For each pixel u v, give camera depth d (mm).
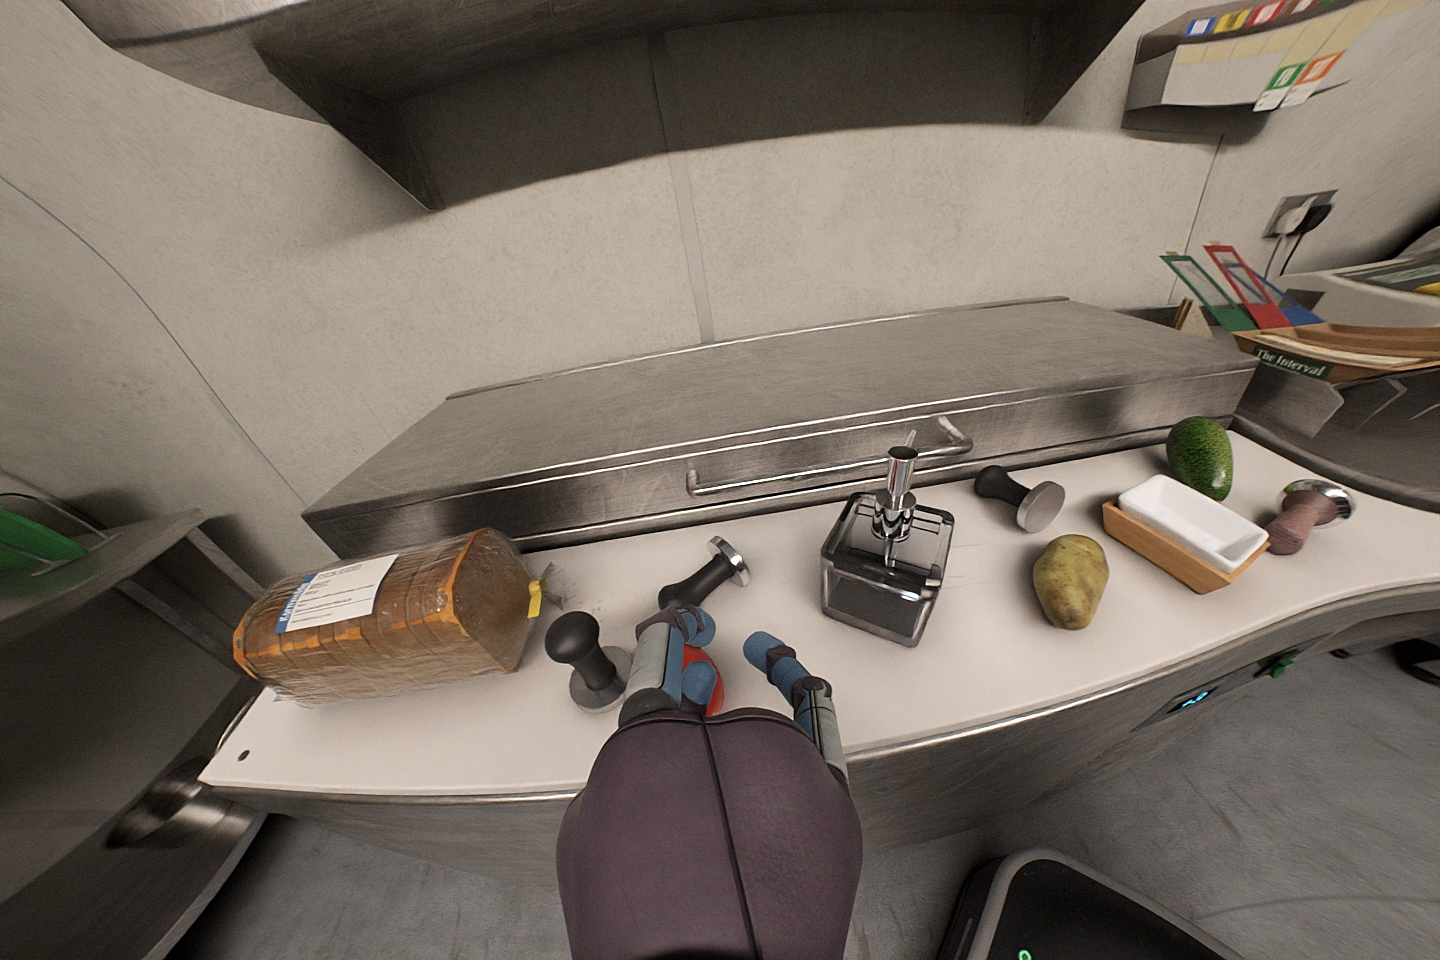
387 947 678
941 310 711
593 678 287
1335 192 618
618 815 78
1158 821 666
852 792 326
